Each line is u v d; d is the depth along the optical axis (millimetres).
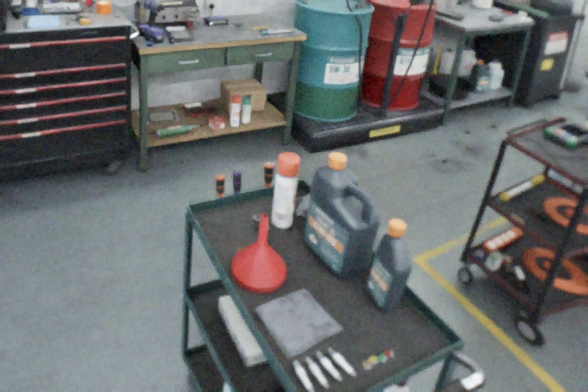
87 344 1827
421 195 2939
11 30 2420
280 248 1323
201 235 1328
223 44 2950
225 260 1270
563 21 4046
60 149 2737
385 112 3585
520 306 2022
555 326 1951
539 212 1964
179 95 3678
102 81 2663
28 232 2466
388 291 1079
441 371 1025
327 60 3345
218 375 1594
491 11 4176
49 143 2698
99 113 2756
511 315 1974
